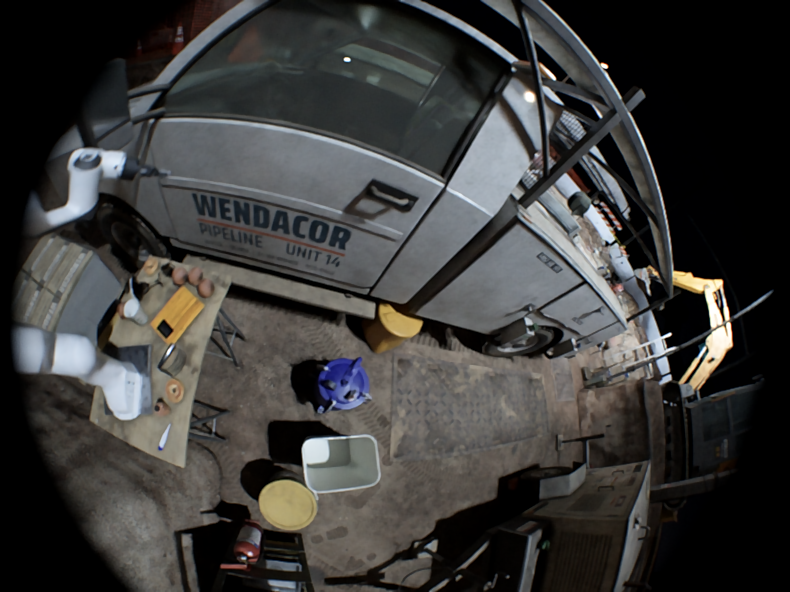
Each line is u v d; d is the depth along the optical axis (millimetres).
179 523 492
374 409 1636
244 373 1331
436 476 1571
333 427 1451
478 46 324
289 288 1328
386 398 1715
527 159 624
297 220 887
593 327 1593
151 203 632
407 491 1426
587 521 680
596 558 447
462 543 1317
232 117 438
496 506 1616
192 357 614
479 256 1012
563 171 598
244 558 445
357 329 1865
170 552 319
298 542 850
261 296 1611
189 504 625
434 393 1905
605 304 1241
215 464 942
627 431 2067
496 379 2303
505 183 712
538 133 534
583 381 3395
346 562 962
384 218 885
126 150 329
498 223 880
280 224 901
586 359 3893
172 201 665
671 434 1413
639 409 2030
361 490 1309
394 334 1536
